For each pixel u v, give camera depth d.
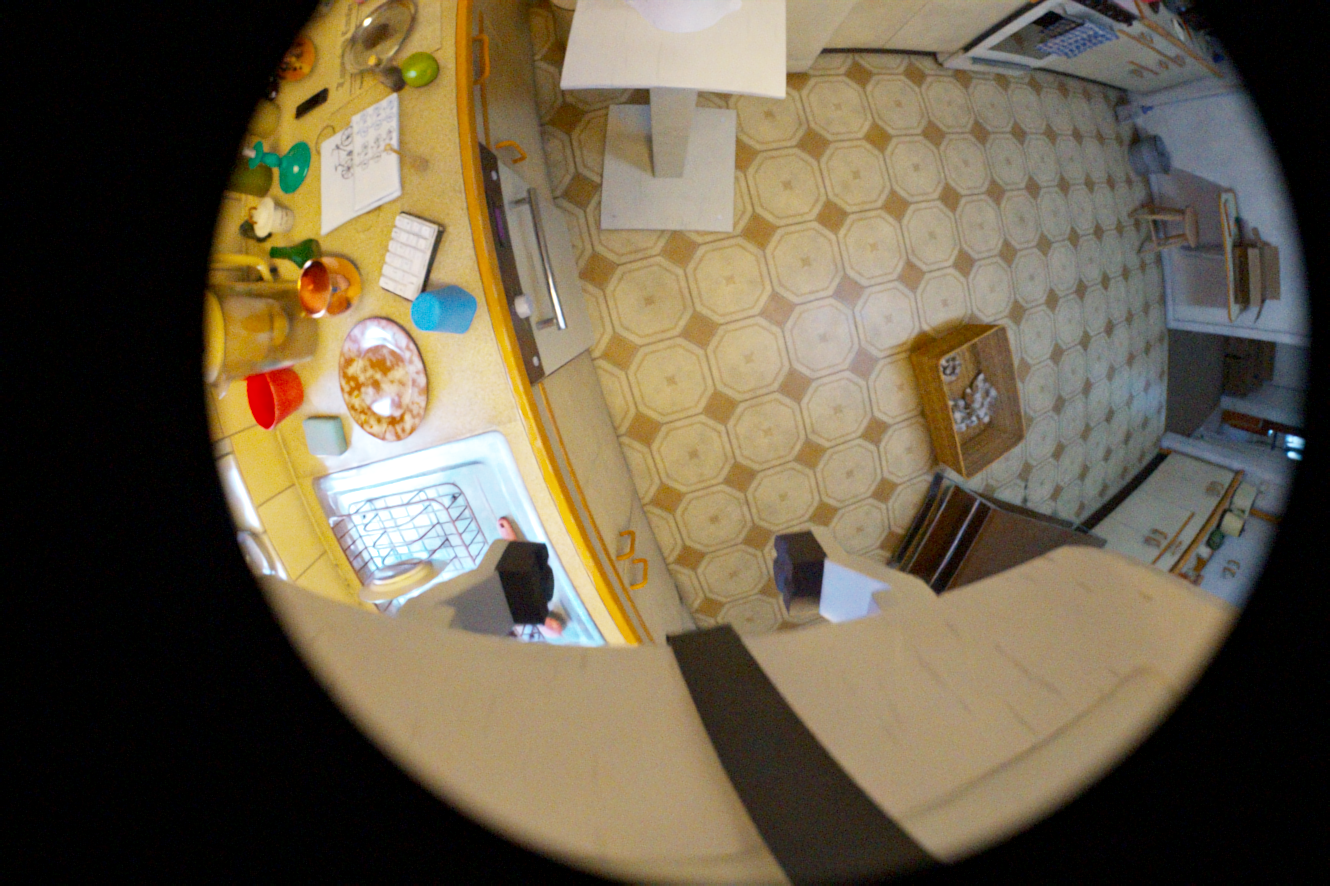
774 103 1.473
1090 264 1.945
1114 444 2.199
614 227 1.394
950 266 1.715
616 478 1.150
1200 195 1.671
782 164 1.508
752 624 1.712
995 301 1.793
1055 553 0.072
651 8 0.481
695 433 1.552
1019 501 1.999
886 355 1.689
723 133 1.435
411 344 0.495
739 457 1.601
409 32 0.426
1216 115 1.293
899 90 1.576
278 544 0.347
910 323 1.698
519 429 0.564
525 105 0.994
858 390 1.679
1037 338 1.885
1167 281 2.159
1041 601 0.057
